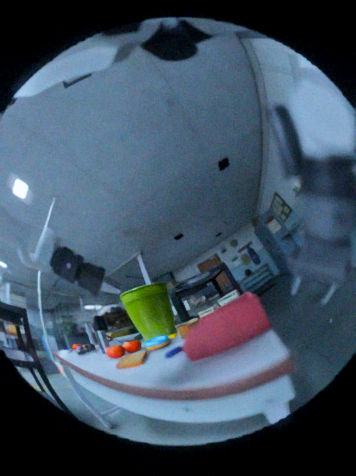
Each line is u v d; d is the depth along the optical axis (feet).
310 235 0.371
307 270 0.381
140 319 1.736
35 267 0.598
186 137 4.155
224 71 1.929
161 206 6.702
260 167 7.259
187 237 10.821
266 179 7.606
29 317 7.117
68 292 9.791
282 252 8.240
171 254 12.248
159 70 1.702
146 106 2.691
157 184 5.483
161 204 6.586
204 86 2.499
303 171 0.297
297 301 3.762
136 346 1.168
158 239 9.148
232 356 0.430
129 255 9.186
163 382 0.364
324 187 0.215
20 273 4.270
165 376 0.432
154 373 0.493
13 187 1.734
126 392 0.316
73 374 0.551
